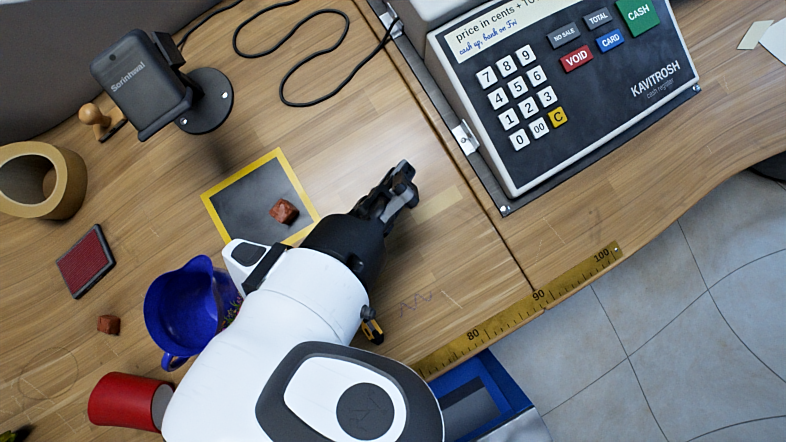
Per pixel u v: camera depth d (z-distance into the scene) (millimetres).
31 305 557
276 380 235
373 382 233
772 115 526
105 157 566
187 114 552
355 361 239
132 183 561
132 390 476
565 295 525
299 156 552
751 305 1381
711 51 536
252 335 264
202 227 551
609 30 482
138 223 556
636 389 1383
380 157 547
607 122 499
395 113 550
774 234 1395
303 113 555
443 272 533
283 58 562
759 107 528
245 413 229
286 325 274
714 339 1378
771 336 1373
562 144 498
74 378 547
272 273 308
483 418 1097
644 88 497
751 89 530
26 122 546
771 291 1382
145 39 343
